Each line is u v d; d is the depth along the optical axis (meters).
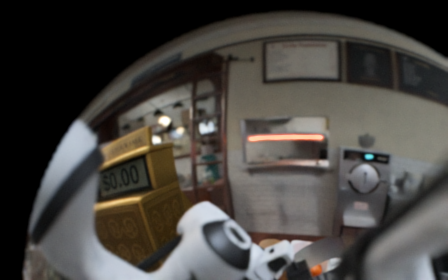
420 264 0.165
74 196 0.090
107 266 0.185
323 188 2.759
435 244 0.094
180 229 0.302
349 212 2.227
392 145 2.215
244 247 0.263
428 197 0.081
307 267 0.365
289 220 3.149
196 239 0.231
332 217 3.001
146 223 0.417
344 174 1.982
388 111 1.950
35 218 0.057
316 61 1.658
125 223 0.424
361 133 2.209
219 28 1.130
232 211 3.134
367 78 1.699
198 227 0.242
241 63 1.764
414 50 1.130
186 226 0.278
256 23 1.174
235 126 2.372
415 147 2.150
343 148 1.821
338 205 2.201
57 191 0.071
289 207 3.018
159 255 0.267
